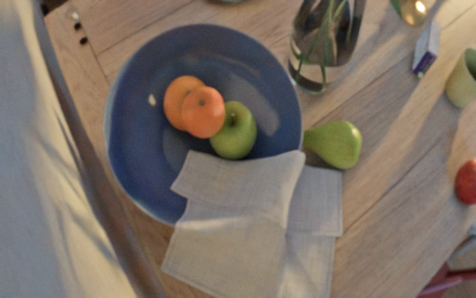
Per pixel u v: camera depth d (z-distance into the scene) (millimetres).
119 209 906
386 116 663
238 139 536
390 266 566
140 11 697
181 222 485
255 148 594
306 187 599
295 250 563
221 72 628
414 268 567
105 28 677
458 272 807
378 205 601
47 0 1293
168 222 479
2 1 352
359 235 580
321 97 663
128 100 573
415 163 635
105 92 629
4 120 220
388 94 681
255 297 525
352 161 568
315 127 605
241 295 530
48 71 670
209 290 530
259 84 615
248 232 494
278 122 591
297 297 535
